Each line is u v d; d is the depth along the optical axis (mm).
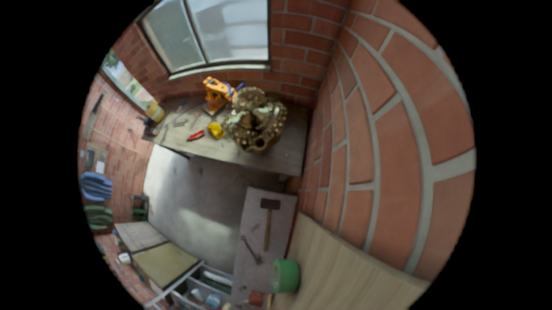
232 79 628
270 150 653
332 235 174
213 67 532
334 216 225
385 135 123
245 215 573
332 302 66
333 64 351
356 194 172
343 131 267
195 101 754
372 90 147
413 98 62
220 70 537
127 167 909
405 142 85
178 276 542
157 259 553
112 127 470
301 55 414
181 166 1478
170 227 1192
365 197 146
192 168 1479
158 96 742
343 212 201
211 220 1299
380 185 123
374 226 109
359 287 53
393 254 55
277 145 662
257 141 430
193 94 773
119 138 669
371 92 151
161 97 763
